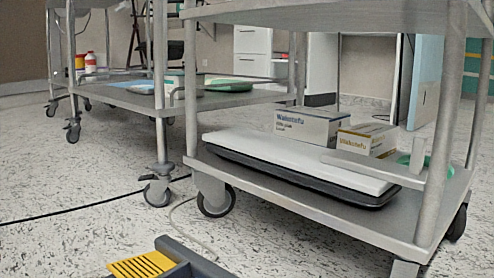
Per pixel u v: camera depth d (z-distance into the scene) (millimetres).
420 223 378
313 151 620
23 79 3539
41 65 3669
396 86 1915
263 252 658
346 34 2453
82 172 1068
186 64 679
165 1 1590
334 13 509
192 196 917
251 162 629
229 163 693
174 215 804
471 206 843
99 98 1050
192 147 729
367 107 2564
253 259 634
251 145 653
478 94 621
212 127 1779
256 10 515
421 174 457
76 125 1402
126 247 654
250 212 831
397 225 438
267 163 604
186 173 1093
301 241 700
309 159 571
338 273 587
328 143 773
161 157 797
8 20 3213
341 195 496
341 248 670
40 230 685
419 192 549
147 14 1709
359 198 472
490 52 584
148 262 556
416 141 444
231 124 1861
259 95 1042
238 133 748
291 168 558
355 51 2557
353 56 2580
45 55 3677
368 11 456
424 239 376
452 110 329
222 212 793
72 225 723
